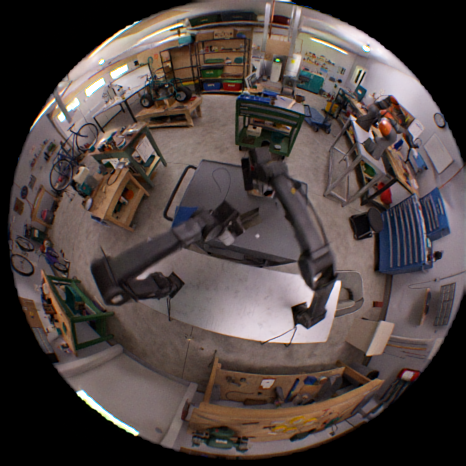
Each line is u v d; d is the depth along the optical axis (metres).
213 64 1.778
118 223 1.229
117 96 1.844
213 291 0.570
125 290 0.188
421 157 0.666
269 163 0.363
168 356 1.094
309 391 0.770
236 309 0.549
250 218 0.706
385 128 0.598
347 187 1.692
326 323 0.522
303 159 1.958
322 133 2.268
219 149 1.954
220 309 0.547
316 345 1.179
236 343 1.210
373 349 0.680
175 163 1.866
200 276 0.587
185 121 2.059
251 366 1.110
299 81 1.104
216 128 2.133
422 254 0.607
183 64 1.883
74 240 1.430
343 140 2.282
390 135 0.602
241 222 0.698
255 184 0.729
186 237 0.303
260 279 0.591
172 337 1.188
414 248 0.757
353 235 1.607
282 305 0.557
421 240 0.654
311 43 1.262
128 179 1.216
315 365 1.075
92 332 0.844
